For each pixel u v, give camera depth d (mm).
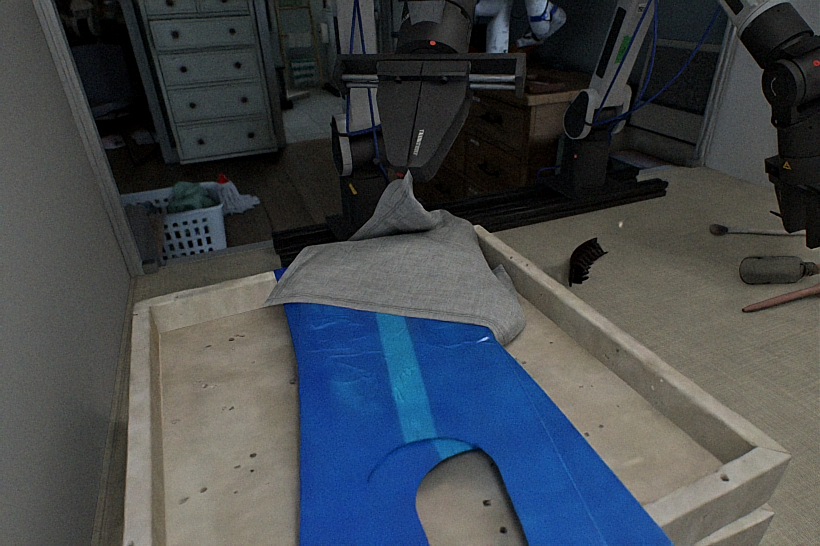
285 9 6314
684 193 1030
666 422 307
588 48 2237
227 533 254
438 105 380
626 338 336
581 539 216
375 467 253
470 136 2378
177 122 3669
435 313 355
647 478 274
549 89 1898
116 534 426
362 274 404
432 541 247
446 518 257
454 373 305
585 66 2278
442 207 929
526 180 2042
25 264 418
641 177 1116
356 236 457
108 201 738
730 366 581
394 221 431
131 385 311
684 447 291
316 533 221
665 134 1796
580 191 958
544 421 275
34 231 453
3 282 372
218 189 2747
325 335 340
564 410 318
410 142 378
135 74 5632
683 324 652
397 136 381
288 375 353
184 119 3667
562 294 384
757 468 247
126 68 4137
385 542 219
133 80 5650
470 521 255
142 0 3265
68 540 381
